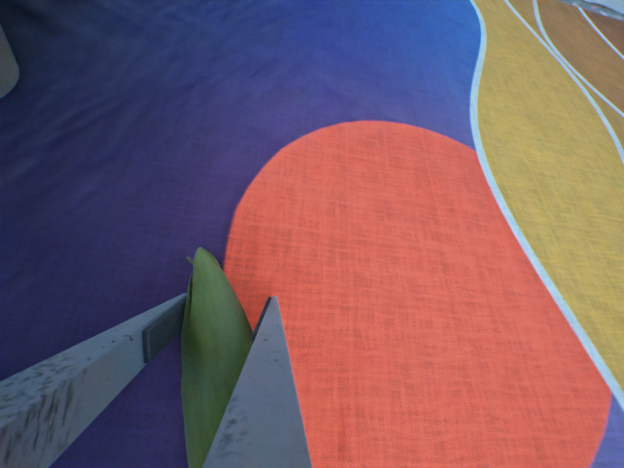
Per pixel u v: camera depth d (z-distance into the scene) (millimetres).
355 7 282
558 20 387
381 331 130
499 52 298
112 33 193
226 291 103
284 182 160
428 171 188
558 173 216
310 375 116
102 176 140
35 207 126
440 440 114
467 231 170
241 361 87
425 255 155
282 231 145
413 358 127
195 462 75
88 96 162
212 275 104
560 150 232
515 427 122
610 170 233
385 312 135
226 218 142
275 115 185
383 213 164
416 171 186
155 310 93
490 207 183
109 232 128
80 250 121
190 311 98
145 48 192
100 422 96
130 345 75
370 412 114
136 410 100
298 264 138
